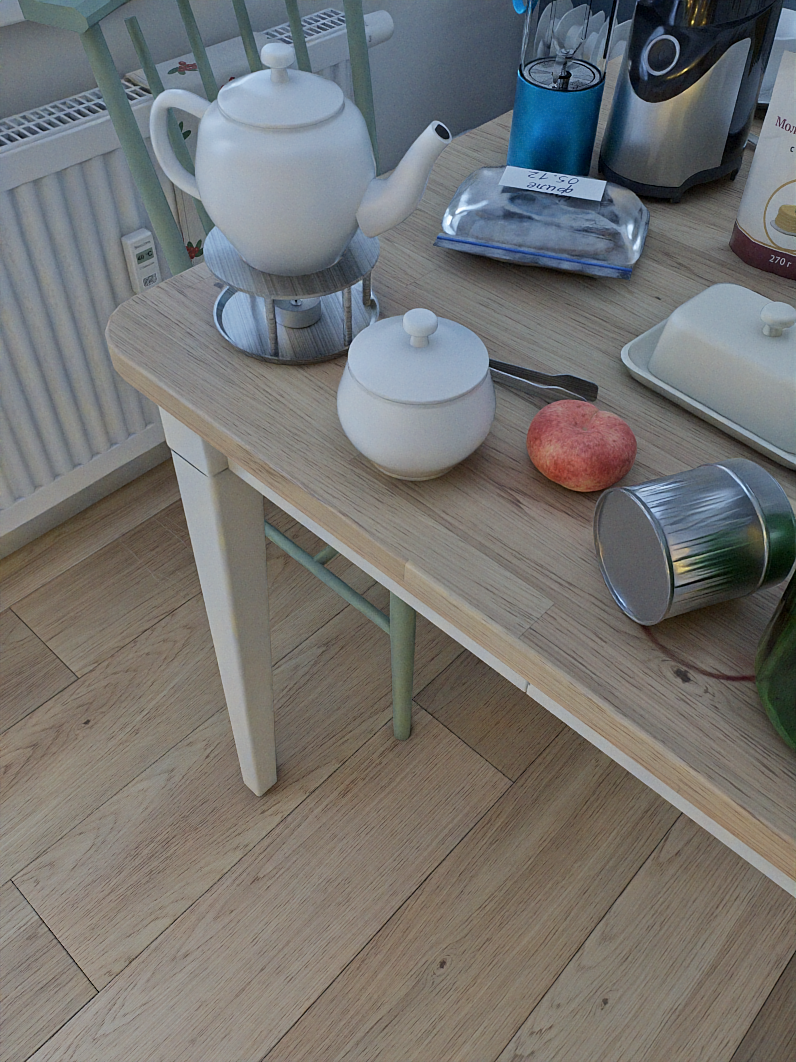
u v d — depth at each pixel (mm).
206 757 1282
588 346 701
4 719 1315
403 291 745
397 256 779
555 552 560
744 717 486
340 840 1207
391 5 1532
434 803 1244
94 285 1267
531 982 1097
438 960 1111
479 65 1776
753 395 615
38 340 1246
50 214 1164
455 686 1369
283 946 1117
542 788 1263
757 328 629
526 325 717
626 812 1243
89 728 1309
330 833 1213
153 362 675
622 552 517
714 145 813
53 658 1386
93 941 1117
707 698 493
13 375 1241
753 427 625
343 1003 1077
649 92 788
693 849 1211
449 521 575
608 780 1273
